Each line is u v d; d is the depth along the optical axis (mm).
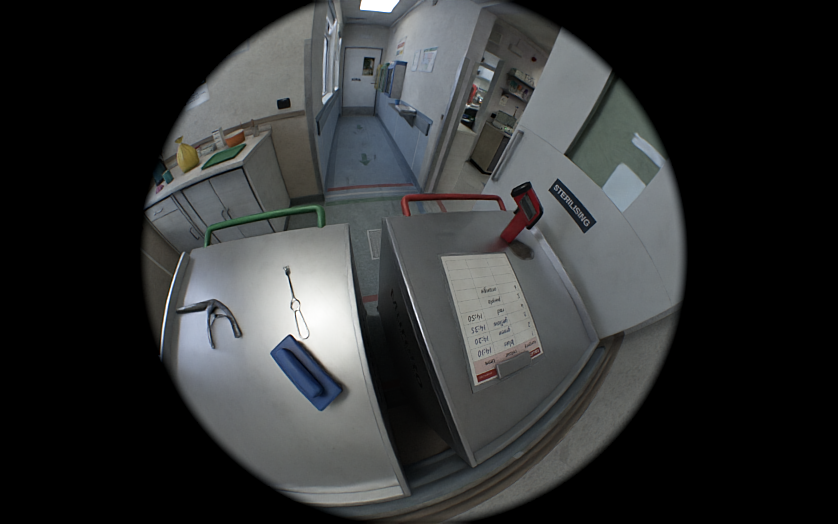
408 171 2371
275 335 246
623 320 307
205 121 505
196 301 209
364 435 188
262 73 517
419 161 1963
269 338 239
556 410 243
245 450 92
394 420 602
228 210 834
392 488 124
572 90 303
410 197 495
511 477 118
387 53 2444
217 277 260
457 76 940
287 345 217
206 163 564
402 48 1679
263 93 650
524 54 1277
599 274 413
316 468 125
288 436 149
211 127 581
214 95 404
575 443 116
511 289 405
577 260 502
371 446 177
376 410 199
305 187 1536
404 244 423
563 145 450
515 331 341
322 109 1340
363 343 258
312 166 1380
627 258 305
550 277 467
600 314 402
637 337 243
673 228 135
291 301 287
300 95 811
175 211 539
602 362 299
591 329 356
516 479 109
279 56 476
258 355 215
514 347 319
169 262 674
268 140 932
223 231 951
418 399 442
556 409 246
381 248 540
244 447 96
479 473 158
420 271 389
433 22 835
